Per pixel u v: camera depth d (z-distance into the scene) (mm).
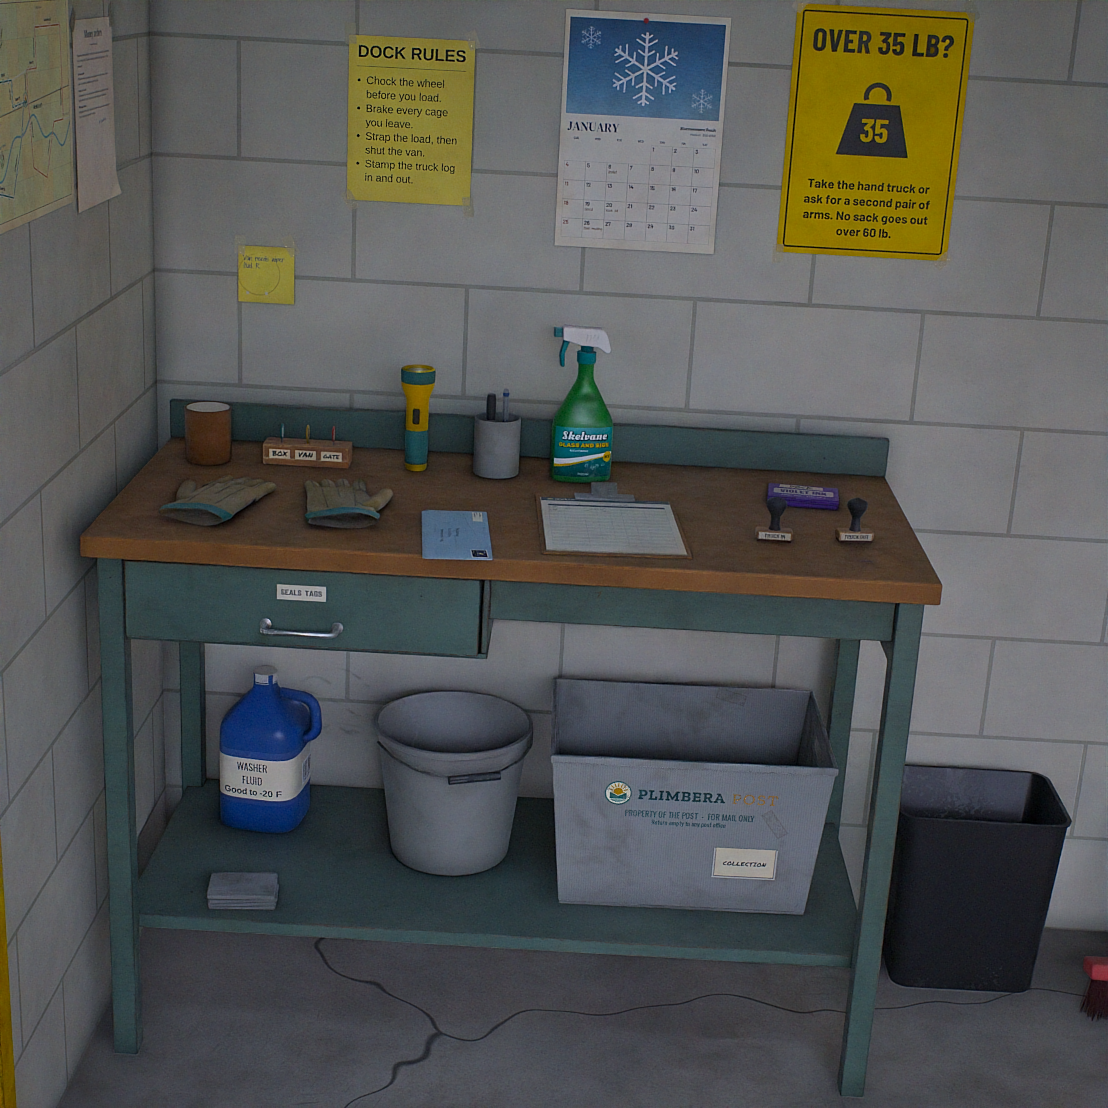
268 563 2676
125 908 2889
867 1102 2954
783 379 3197
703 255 3131
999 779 3374
